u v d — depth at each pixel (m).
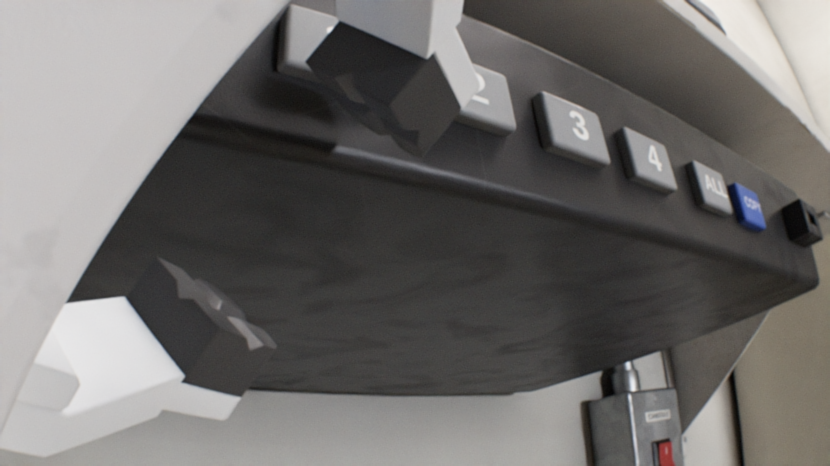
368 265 0.156
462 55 0.082
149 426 0.285
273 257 0.146
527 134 0.140
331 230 0.134
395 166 0.114
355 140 0.110
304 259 0.148
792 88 1.451
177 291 0.079
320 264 0.152
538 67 0.154
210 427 0.305
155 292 0.080
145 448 0.279
